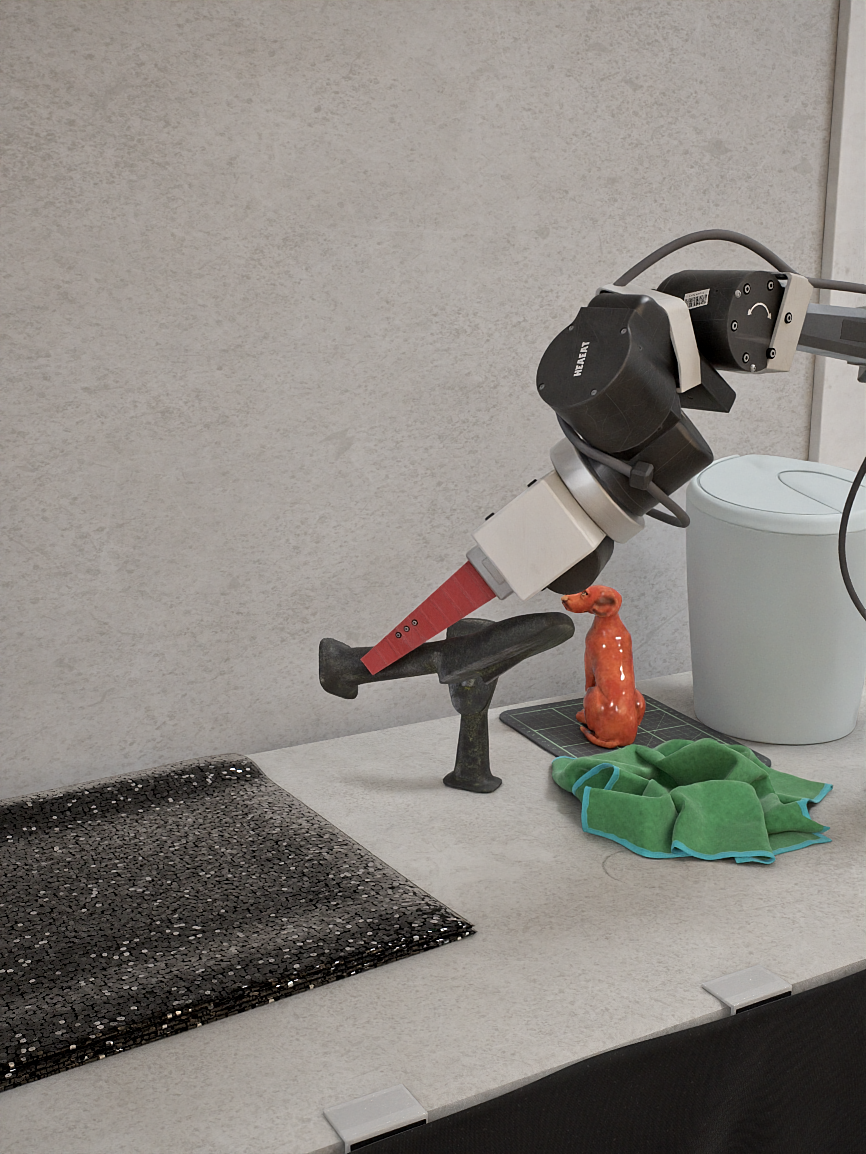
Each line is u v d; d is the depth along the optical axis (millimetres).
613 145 1405
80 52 1127
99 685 1251
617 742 1265
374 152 1275
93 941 903
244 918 934
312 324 1281
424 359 1348
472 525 1417
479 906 969
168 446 1236
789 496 1273
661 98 1422
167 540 1254
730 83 1462
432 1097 750
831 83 1531
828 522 1219
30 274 1144
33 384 1165
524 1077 772
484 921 948
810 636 1248
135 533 1237
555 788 1182
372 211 1287
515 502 700
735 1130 852
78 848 1044
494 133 1334
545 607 1486
